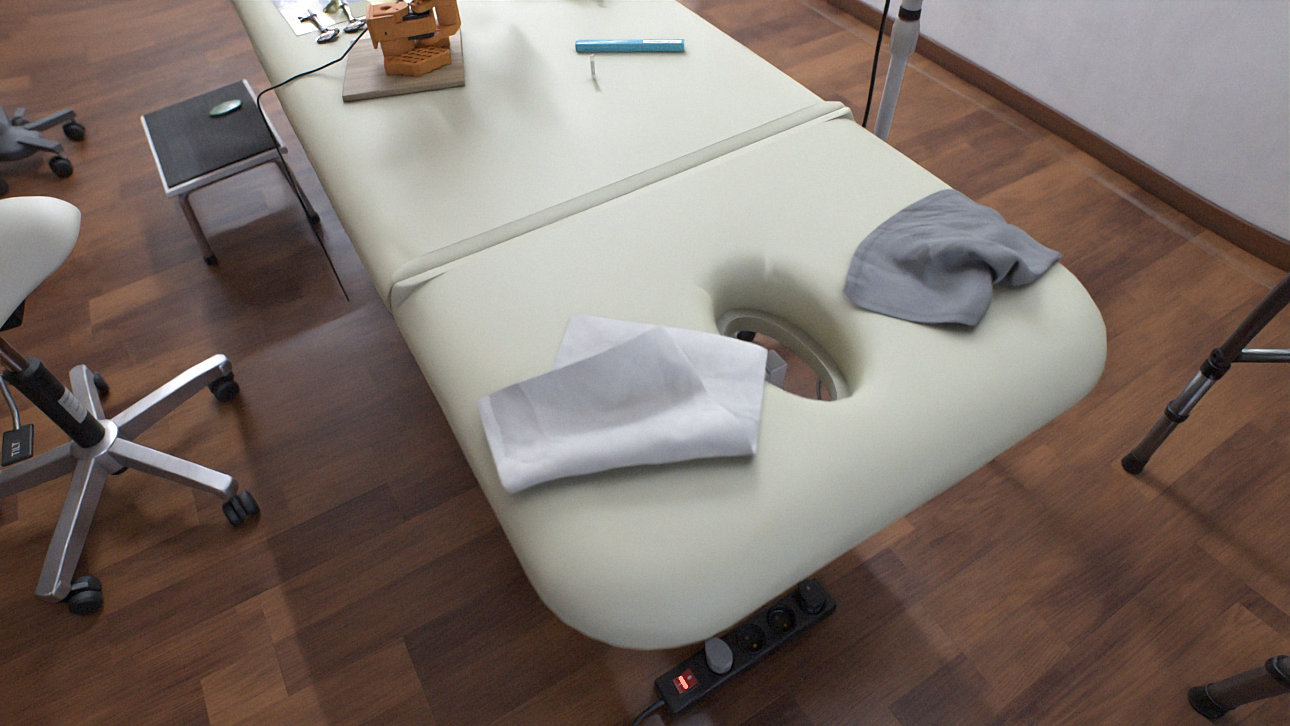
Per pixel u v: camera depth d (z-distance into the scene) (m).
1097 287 1.612
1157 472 1.304
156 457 1.254
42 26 2.664
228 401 1.477
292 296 1.675
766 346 1.532
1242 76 1.559
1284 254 1.613
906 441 0.594
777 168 0.830
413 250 0.762
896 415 0.605
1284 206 1.590
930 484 0.596
